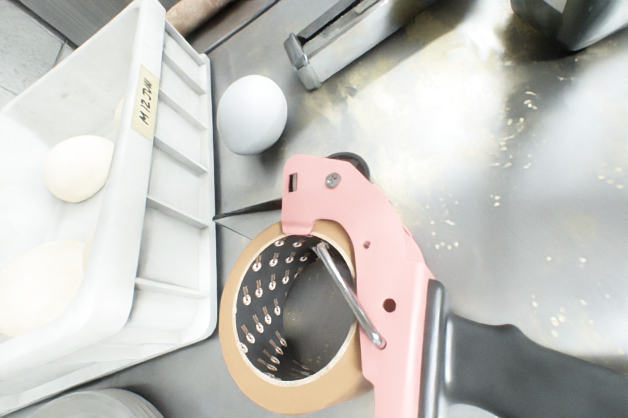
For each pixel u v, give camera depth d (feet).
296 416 0.601
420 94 0.778
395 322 0.394
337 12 0.932
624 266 0.473
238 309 0.562
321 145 0.873
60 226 1.382
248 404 0.658
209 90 1.275
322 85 0.982
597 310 0.466
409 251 0.609
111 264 0.581
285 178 0.609
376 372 0.382
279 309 0.680
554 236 0.524
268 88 0.844
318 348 0.634
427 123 0.734
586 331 0.462
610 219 0.503
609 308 0.462
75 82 1.391
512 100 0.658
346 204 0.508
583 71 0.617
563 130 0.588
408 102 0.787
